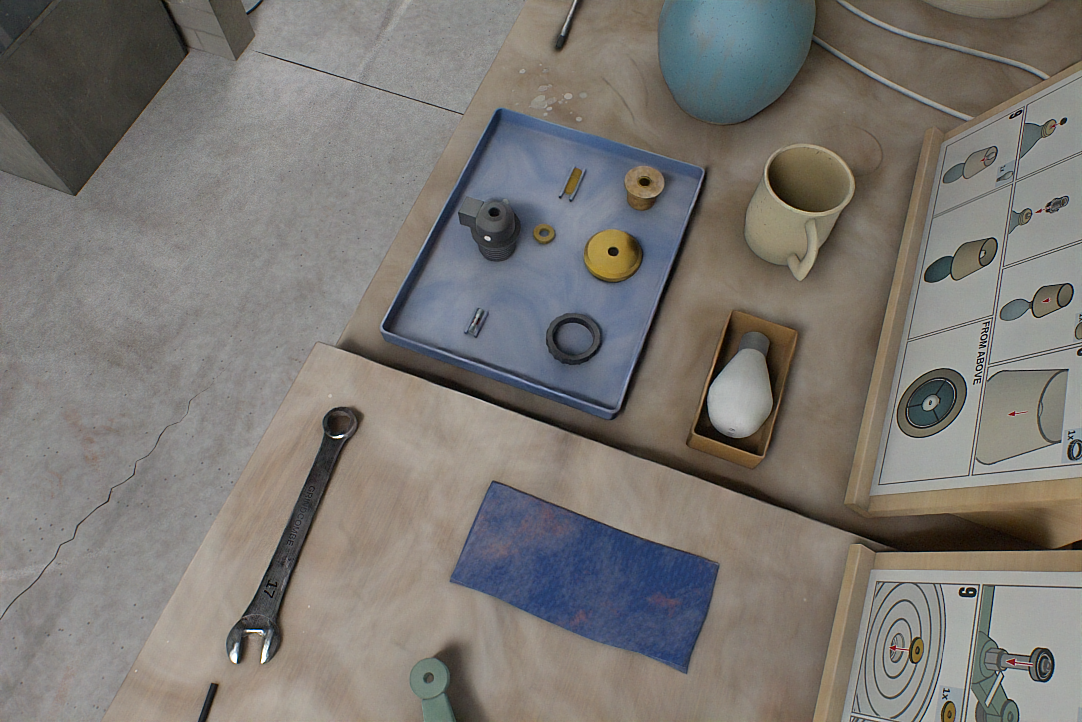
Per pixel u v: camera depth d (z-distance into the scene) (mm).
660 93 893
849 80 904
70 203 1837
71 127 1768
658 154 827
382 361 744
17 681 1392
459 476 655
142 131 1932
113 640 1423
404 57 2048
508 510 639
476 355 744
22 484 1546
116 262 1769
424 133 1939
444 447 666
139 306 1721
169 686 583
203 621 603
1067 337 586
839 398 732
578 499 648
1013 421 589
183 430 1598
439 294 773
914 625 551
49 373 1650
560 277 783
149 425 1602
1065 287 610
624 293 775
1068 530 631
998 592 510
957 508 598
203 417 1611
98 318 1707
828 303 776
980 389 631
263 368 1660
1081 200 640
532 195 826
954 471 612
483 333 755
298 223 1820
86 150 1830
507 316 763
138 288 1740
